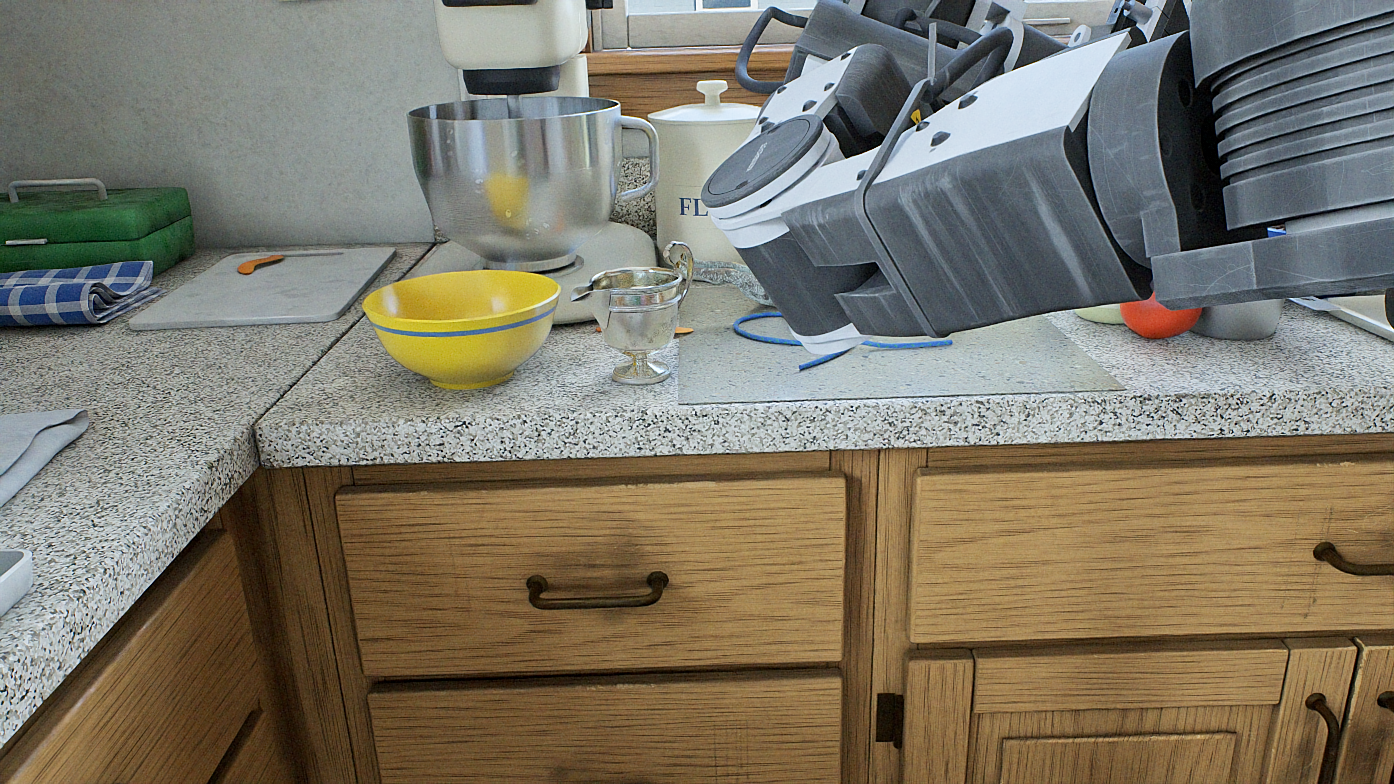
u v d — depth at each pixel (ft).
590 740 2.945
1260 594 2.815
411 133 3.184
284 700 2.960
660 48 4.472
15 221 3.803
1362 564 2.683
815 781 3.007
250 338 3.233
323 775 3.052
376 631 2.810
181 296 3.629
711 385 2.716
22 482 2.238
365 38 4.208
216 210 4.437
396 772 2.972
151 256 3.962
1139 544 2.756
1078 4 4.348
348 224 4.467
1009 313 1.178
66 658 1.802
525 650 2.839
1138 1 1.989
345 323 3.359
